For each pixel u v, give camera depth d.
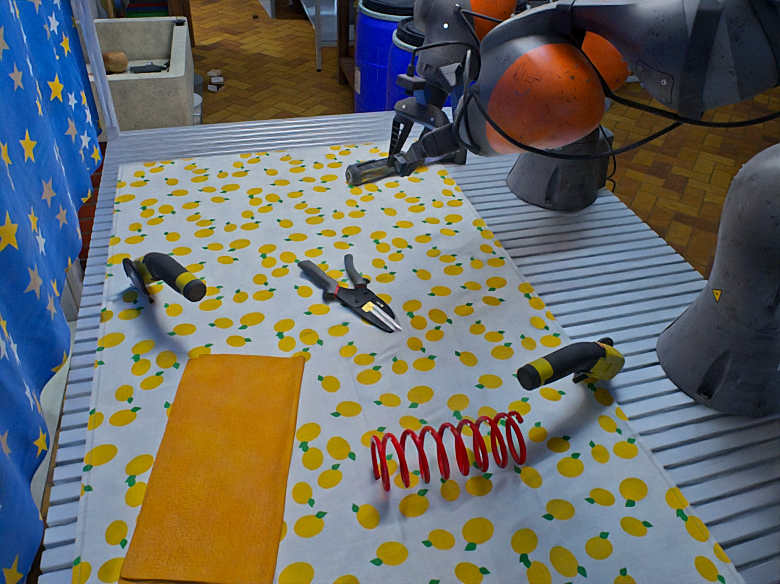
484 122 0.732
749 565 0.821
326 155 1.684
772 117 0.578
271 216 1.428
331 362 1.069
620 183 3.339
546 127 0.661
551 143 0.689
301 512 0.841
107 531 0.803
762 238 0.889
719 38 0.564
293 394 0.989
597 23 0.654
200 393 0.985
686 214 3.117
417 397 1.016
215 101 3.953
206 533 0.797
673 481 0.909
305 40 5.037
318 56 4.400
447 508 0.857
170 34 2.560
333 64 4.607
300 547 0.801
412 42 2.650
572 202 1.505
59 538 0.792
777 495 0.897
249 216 1.423
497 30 0.692
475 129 0.762
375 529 0.827
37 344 0.958
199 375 1.016
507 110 0.682
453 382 1.046
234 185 1.532
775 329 0.938
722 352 0.994
